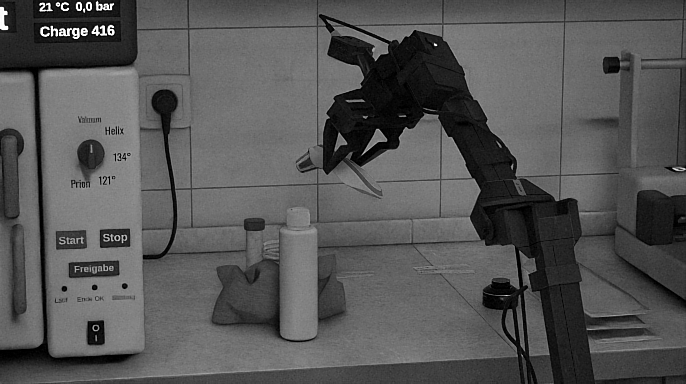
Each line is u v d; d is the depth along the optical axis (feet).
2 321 6.580
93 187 6.540
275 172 8.639
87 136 6.496
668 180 8.109
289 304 7.043
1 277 6.544
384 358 6.855
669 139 9.007
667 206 7.898
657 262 7.860
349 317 7.443
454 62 6.815
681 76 8.947
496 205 6.308
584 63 8.831
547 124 8.861
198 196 8.589
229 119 8.539
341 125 6.895
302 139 8.631
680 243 7.958
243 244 8.627
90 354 6.679
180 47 8.419
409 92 6.731
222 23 8.434
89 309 6.635
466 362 6.847
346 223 8.708
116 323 6.667
